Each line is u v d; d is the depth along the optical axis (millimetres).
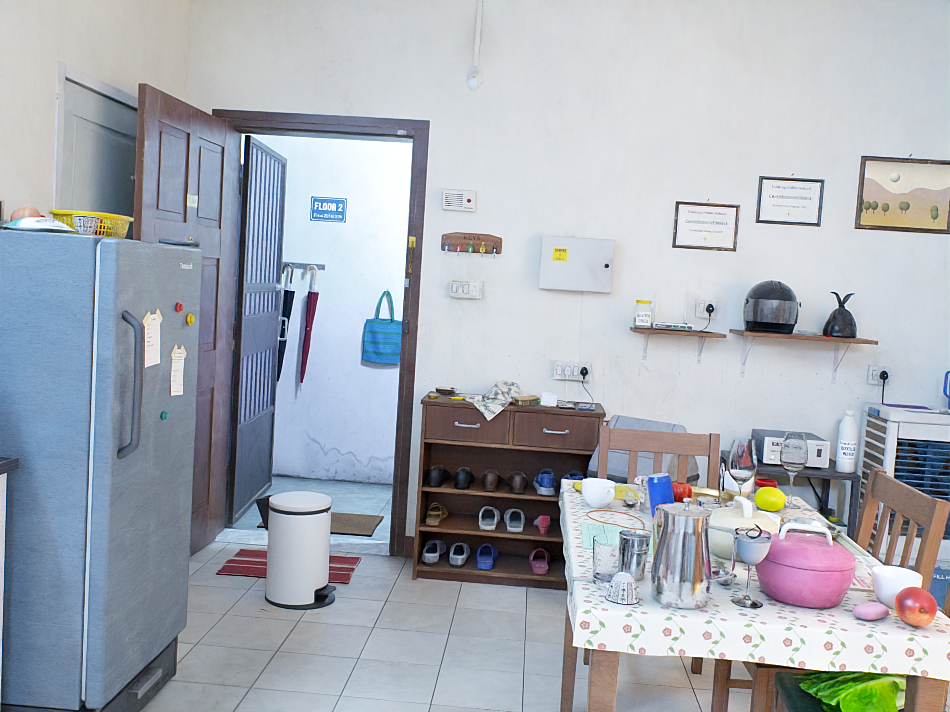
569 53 4288
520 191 4346
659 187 4304
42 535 2396
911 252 4251
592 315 4364
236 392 4749
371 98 4361
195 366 2924
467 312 4401
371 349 5950
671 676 3297
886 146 4226
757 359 4329
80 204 3515
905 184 4225
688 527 1799
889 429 3914
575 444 4080
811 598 1841
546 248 4272
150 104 3531
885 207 4237
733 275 4310
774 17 4218
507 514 4302
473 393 4426
